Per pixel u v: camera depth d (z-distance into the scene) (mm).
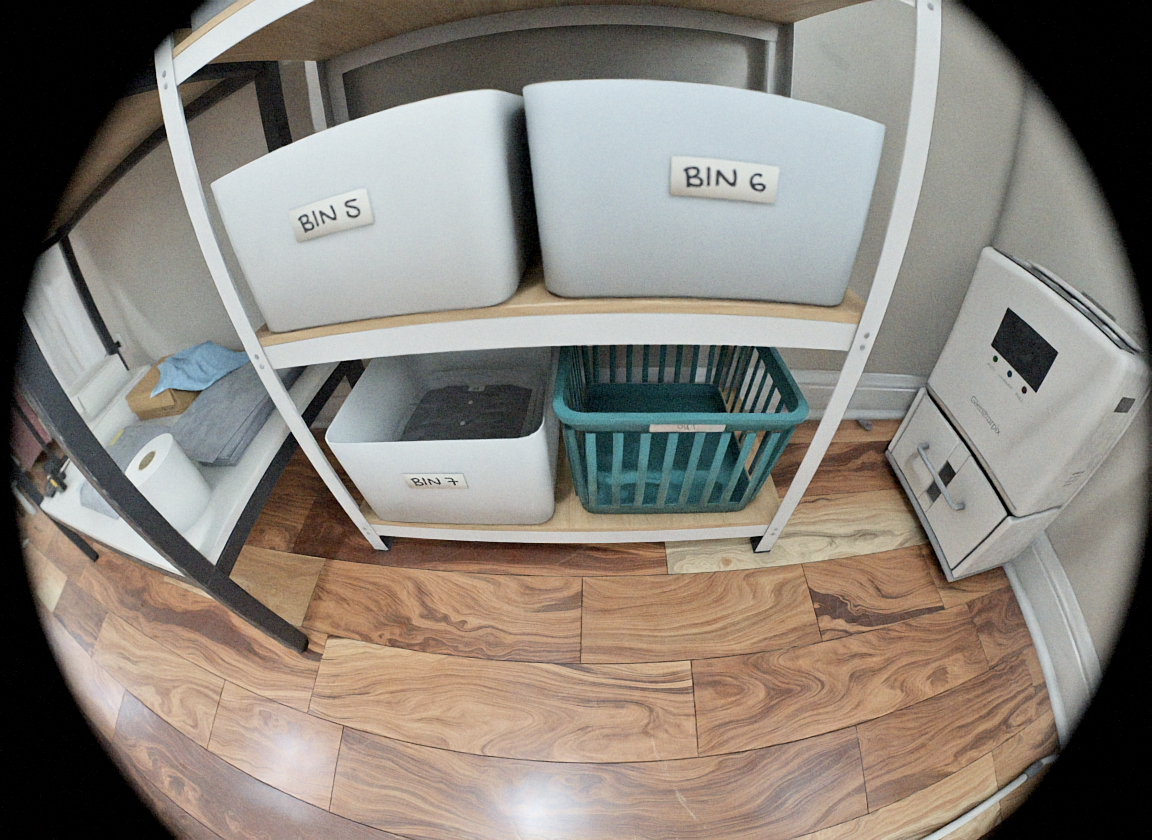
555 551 683
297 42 254
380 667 524
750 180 265
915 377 815
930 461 600
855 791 337
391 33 349
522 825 363
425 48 410
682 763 420
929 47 142
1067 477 309
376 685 501
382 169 253
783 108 219
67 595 459
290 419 452
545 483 549
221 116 405
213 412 542
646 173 270
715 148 251
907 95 389
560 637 570
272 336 366
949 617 496
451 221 290
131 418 586
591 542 630
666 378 854
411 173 258
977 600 502
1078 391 257
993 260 387
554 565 663
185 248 583
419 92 463
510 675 526
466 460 498
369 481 534
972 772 283
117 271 568
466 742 449
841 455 807
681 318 358
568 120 242
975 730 333
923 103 181
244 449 503
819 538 662
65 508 390
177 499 369
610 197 286
